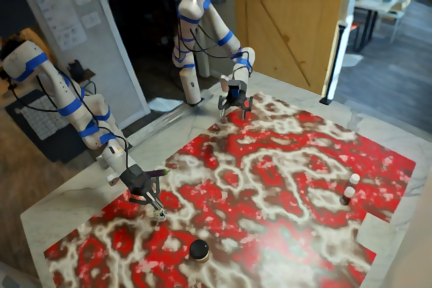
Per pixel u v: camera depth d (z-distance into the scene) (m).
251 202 0.924
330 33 1.720
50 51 1.958
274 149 1.104
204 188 0.998
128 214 0.954
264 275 0.729
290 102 1.343
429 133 2.057
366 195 0.873
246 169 1.042
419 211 0.728
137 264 0.802
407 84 2.644
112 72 2.299
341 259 0.725
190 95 1.347
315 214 0.852
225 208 0.919
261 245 0.800
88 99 0.957
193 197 0.974
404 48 3.307
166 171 1.048
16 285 0.731
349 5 1.533
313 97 1.350
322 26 1.733
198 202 0.954
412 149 0.991
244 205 0.918
